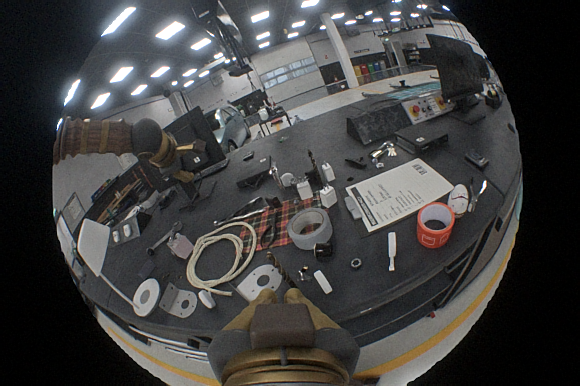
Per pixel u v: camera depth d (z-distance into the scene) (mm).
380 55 11148
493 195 287
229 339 83
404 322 720
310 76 11829
